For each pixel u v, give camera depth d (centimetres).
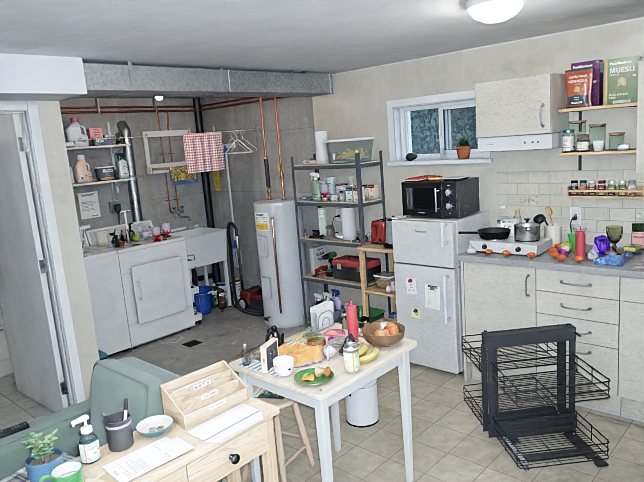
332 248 530.3
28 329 388.5
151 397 221.3
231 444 183.3
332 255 503.0
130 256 490.7
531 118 348.8
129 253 489.8
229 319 566.6
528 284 342.7
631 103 319.0
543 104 341.9
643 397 309.4
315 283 554.5
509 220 384.6
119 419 182.3
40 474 156.3
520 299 348.1
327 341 275.4
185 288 534.7
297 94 465.4
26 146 344.3
